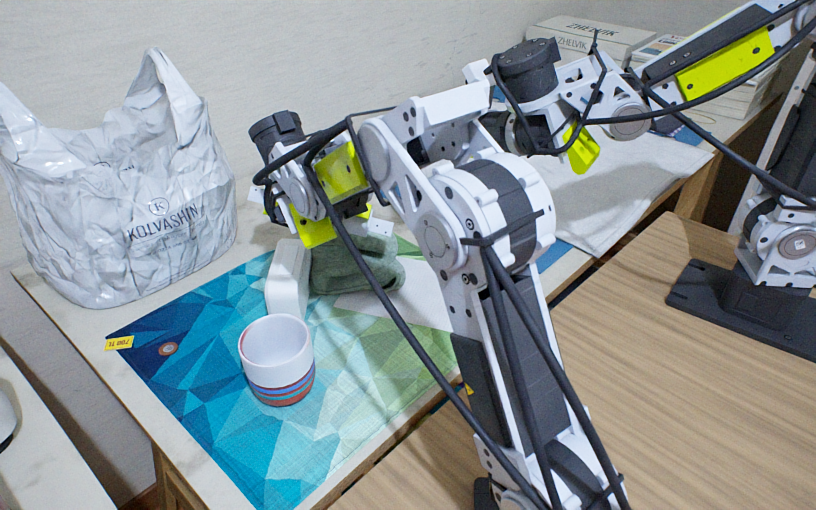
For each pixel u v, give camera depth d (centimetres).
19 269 91.9
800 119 67.1
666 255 93.5
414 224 39.7
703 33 63.6
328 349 76.9
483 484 59.8
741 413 68.4
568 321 81.0
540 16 175.2
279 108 117.6
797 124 67.6
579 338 78.3
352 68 127.7
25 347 100.2
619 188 107.8
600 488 41.5
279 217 63.8
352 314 82.5
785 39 58.2
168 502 126.4
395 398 70.3
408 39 137.1
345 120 40.9
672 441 65.2
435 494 60.0
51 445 66.0
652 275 89.3
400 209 40.6
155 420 68.3
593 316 81.8
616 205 103.6
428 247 38.6
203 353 76.6
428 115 35.9
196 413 68.8
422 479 61.3
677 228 99.8
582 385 71.6
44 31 83.7
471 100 37.7
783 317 76.7
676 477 61.7
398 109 37.3
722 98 137.2
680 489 60.6
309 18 114.2
